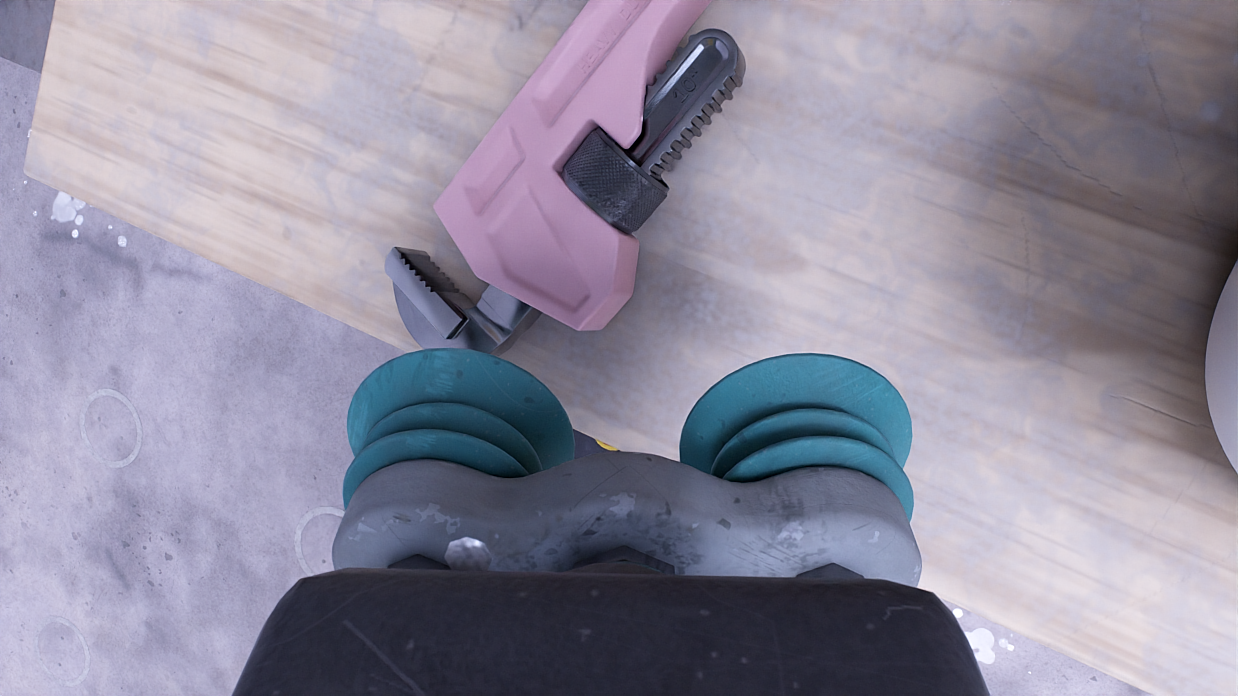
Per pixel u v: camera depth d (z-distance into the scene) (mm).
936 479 235
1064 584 228
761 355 244
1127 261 214
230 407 1363
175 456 1411
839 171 231
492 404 105
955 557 236
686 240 246
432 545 90
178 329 1374
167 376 1393
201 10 284
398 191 272
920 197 226
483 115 260
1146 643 224
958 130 221
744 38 234
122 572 1483
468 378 104
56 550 1524
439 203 246
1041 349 222
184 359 1378
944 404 231
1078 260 217
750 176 238
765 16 231
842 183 231
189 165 294
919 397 233
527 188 236
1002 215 221
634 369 256
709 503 90
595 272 229
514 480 95
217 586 1422
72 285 1428
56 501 1508
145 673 1500
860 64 226
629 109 223
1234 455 191
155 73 293
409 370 105
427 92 264
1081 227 216
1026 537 230
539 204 234
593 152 223
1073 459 223
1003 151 219
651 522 87
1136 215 212
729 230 242
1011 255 221
